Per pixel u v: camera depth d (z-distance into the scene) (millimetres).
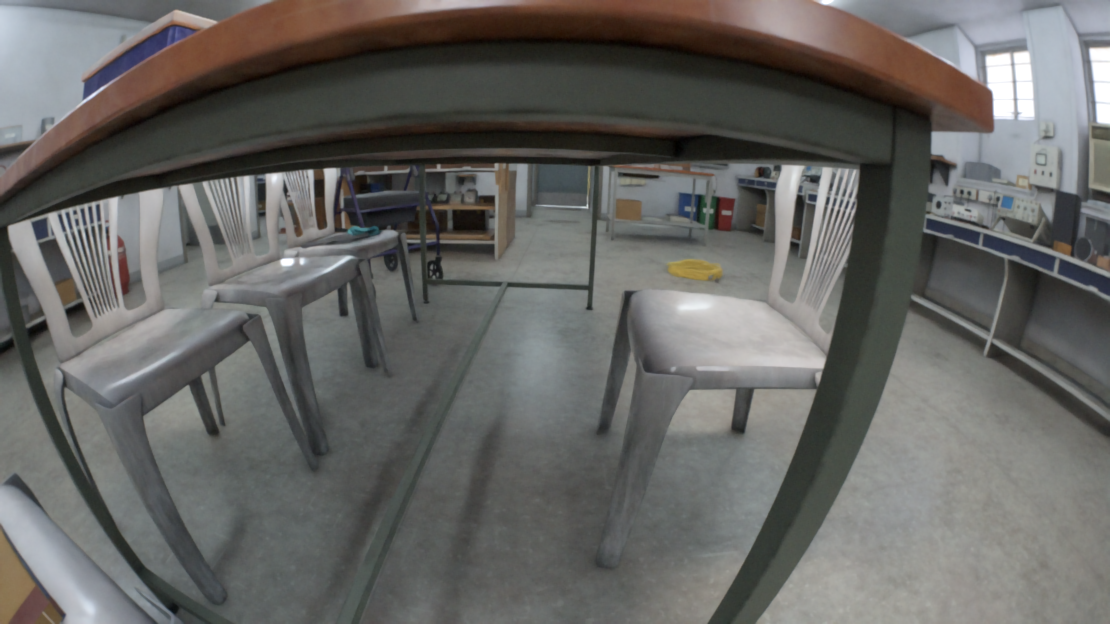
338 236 1517
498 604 582
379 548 544
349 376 1321
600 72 113
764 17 85
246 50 87
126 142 113
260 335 705
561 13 89
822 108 112
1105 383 674
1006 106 1547
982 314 1839
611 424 1129
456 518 781
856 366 142
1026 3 795
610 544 655
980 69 1675
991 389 1147
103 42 1262
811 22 84
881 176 124
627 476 616
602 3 86
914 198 118
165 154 117
